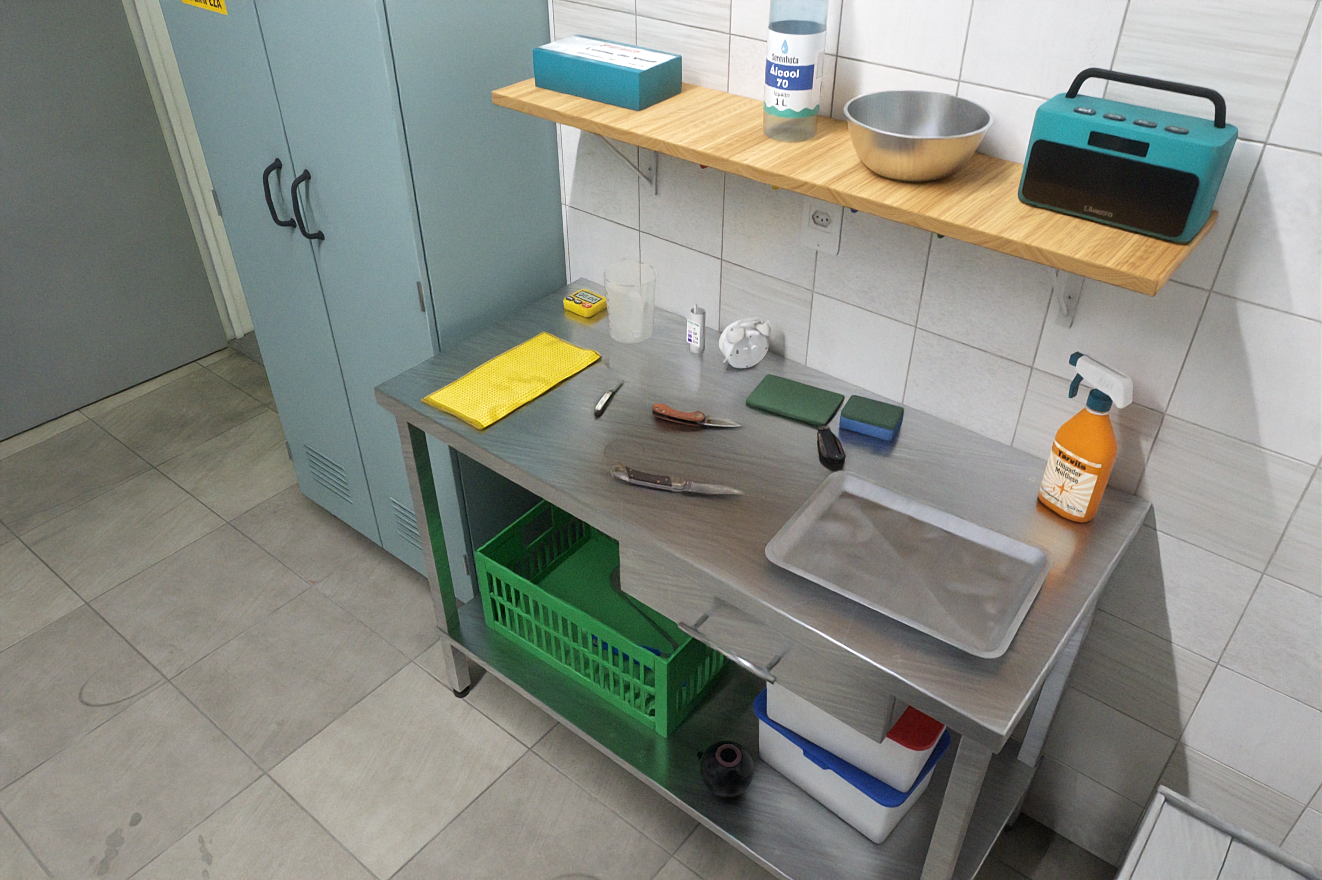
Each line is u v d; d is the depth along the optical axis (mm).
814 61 1397
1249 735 1610
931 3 1377
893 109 1418
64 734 2204
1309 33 1122
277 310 2283
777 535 1423
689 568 1418
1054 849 1980
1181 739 1700
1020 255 1203
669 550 1431
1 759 2151
